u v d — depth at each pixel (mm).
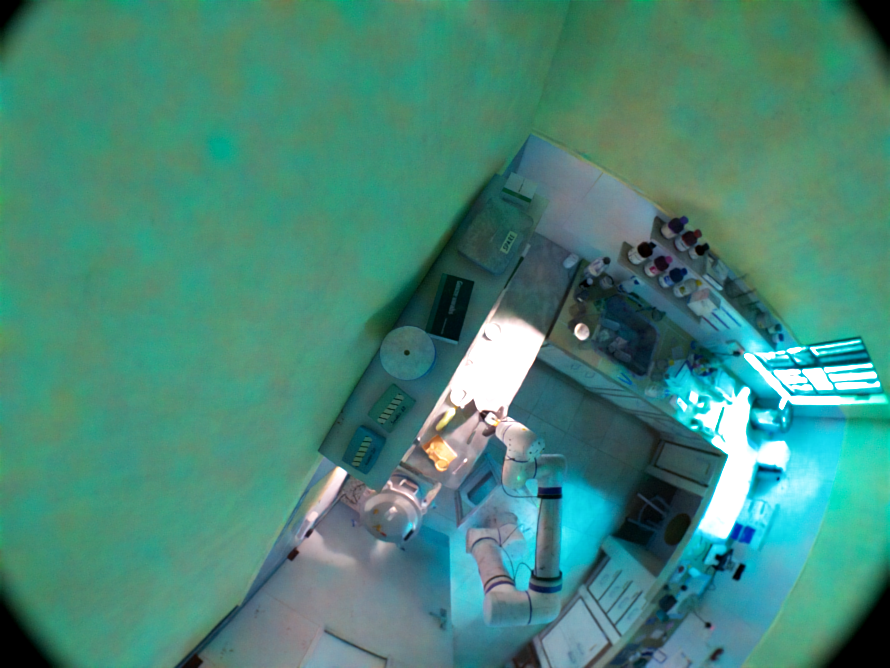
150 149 76
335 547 1215
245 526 393
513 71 433
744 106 348
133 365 115
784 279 615
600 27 439
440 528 1926
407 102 244
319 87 146
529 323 1442
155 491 152
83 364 78
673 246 877
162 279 119
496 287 737
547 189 1203
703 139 527
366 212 313
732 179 548
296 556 991
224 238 153
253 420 294
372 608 880
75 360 72
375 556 1300
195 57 66
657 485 1925
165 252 114
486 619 571
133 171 73
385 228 383
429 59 220
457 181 547
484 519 1374
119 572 97
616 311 1530
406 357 501
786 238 509
